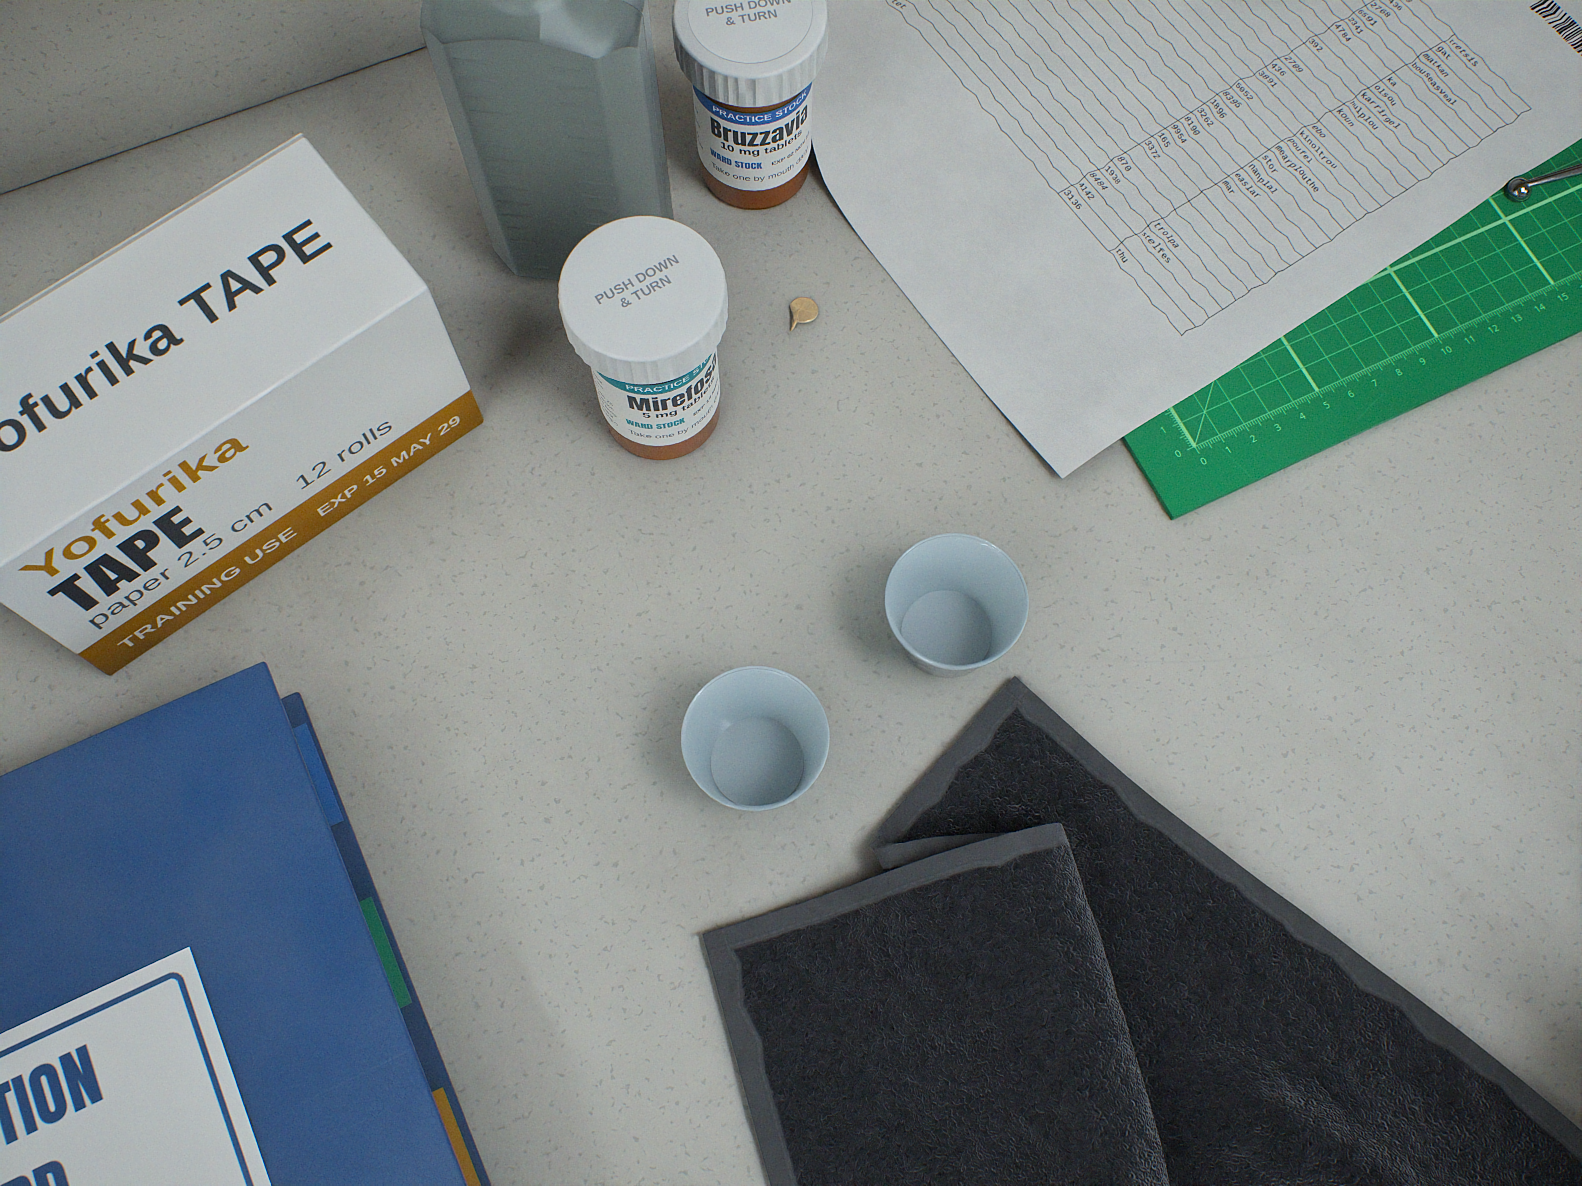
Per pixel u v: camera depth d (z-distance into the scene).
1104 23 0.585
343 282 0.446
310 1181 0.412
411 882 0.476
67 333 0.440
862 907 0.462
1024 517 0.519
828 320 0.545
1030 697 0.493
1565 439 0.529
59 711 0.495
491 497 0.521
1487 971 0.468
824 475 0.524
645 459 0.526
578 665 0.501
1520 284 0.547
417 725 0.493
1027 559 0.514
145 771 0.450
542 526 0.517
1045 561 0.513
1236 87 0.573
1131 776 0.488
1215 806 0.485
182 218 0.453
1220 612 0.507
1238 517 0.519
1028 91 0.574
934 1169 0.443
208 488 0.452
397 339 0.456
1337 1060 0.452
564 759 0.490
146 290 0.445
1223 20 0.586
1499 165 0.562
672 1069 0.457
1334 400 0.531
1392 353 0.537
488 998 0.464
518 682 0.499
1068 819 0.479
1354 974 0.463
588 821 0.483
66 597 0.448
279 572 0.511
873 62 0.580
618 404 0.490
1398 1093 0.450
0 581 0.421
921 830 0.478
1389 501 0.521
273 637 0.504
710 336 0.454
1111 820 0.479
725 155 0.531
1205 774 0.489
